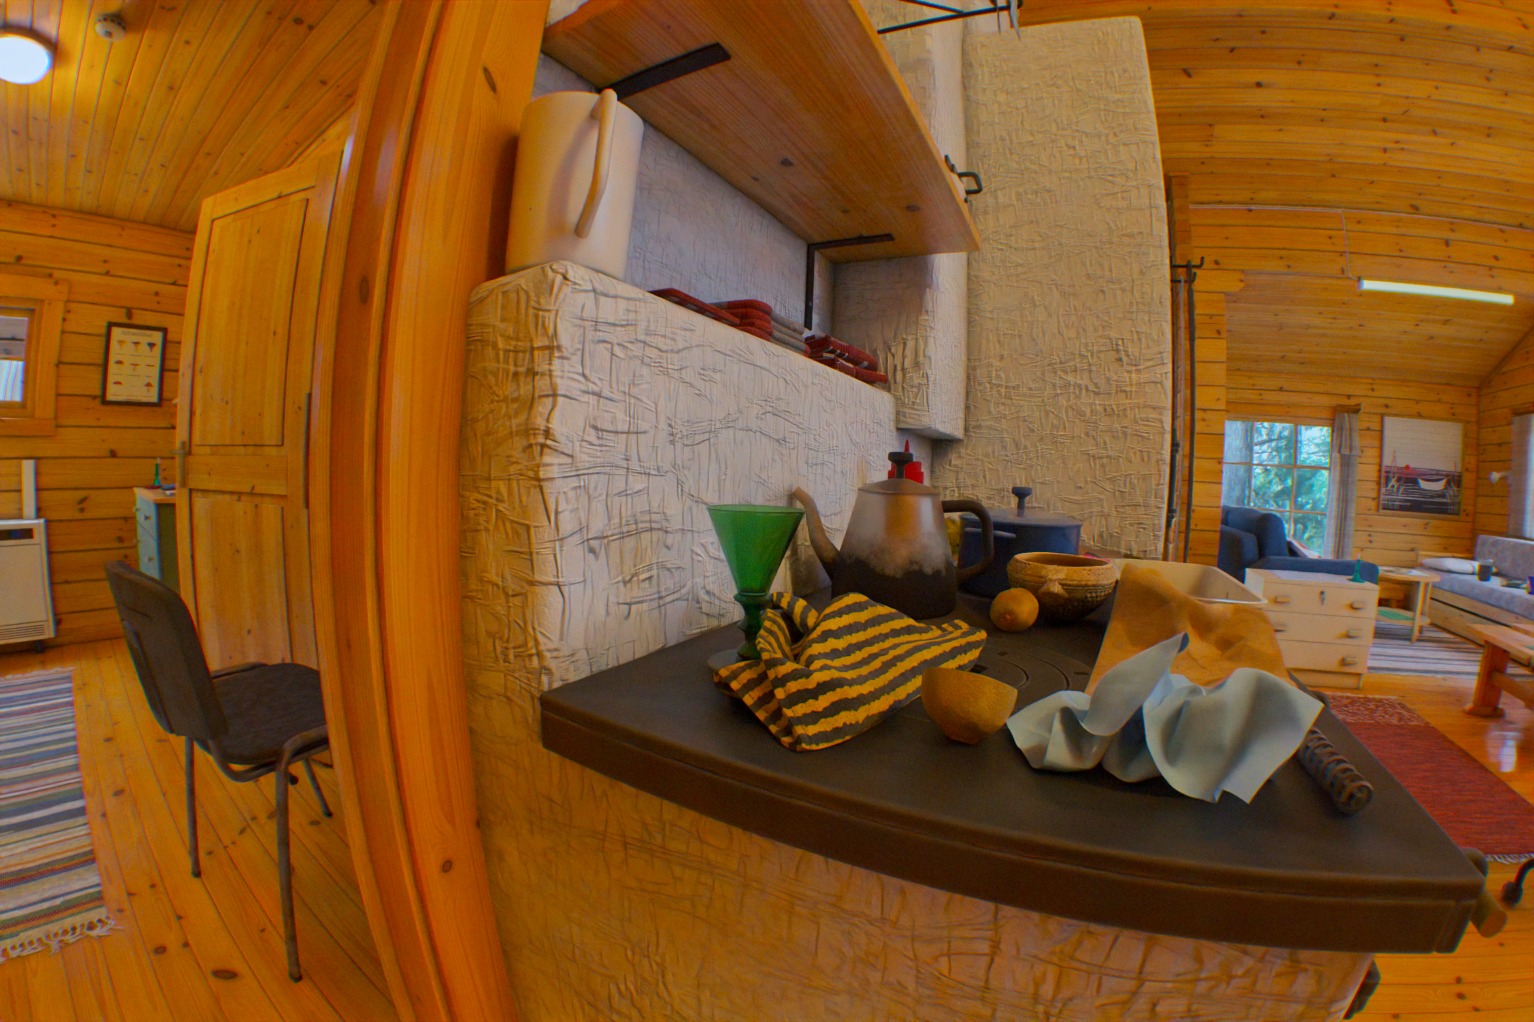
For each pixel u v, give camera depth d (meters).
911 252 0.983
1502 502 3.392
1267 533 3.061
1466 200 2.370
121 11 0.791
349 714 0.409
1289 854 0.191
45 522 1.763
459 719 0.430
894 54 0.999
